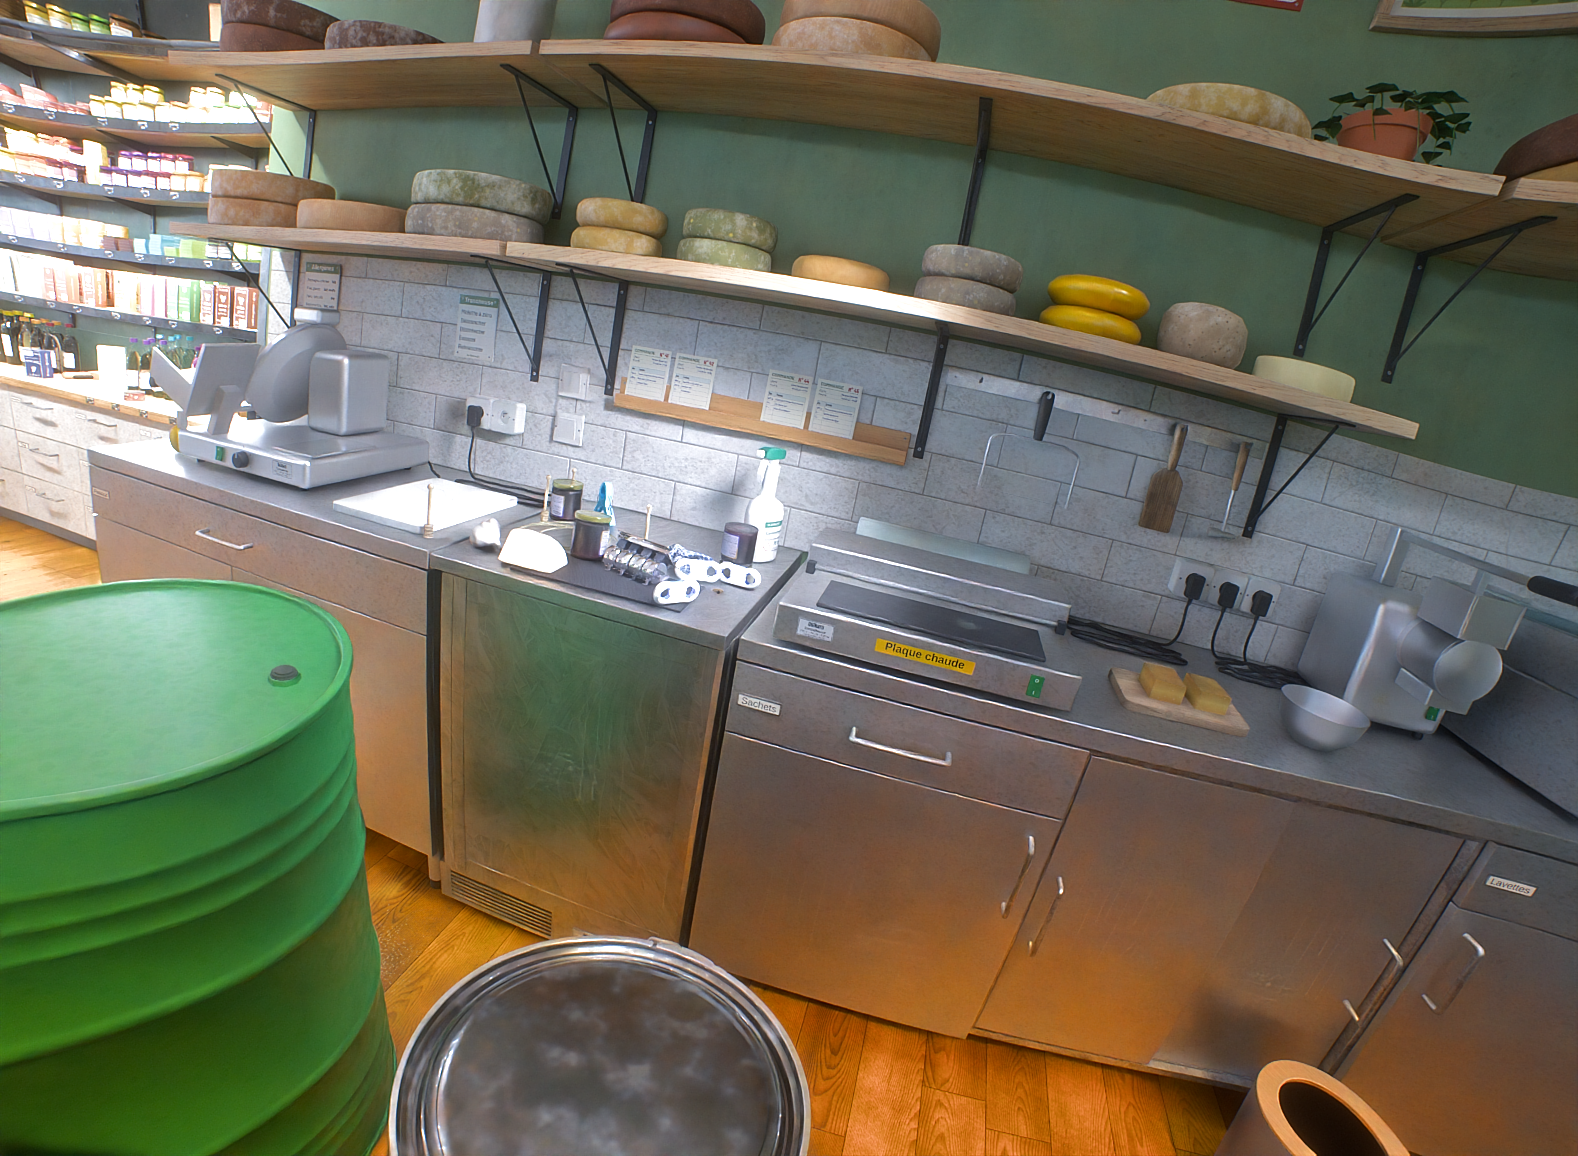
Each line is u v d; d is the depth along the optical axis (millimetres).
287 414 1720
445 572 1307
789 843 1273
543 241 1719
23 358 2886
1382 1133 1014
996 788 1152
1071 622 1580
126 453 1533
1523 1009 1021
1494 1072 1061
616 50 1219
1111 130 1150
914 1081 1345
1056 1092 1344
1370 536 1423
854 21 1128
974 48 1382
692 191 1605
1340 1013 1148
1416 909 1066
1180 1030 1237
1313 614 1497
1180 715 1150
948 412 1594
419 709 1410
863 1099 1290
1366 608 1254
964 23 1371
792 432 1661
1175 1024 1236
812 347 1629
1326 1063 1171
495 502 1629
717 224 1334
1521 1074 1051
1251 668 1469
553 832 1404
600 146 1625
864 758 1194
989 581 1327
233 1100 739
